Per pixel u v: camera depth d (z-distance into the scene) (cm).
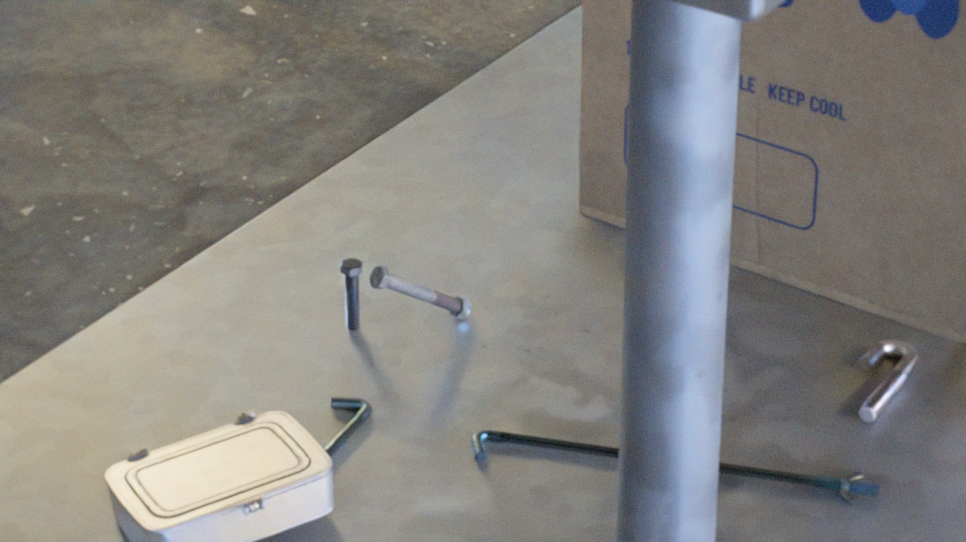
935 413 167.7
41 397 169.6
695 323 102.0
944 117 167.7
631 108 98.8
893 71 168.5
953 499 159.9
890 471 162.4
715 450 106.3
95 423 167.1
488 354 173.8
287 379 171.3
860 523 157.8
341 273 182.6
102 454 164.2
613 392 169.9
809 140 174.7
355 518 158.4
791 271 180.4
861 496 160.2
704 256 100.6
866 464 163.0
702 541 107.9
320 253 184.9
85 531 157.4
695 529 107.2
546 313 178.0
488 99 204.6
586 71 183.4
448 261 183.9
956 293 173.0
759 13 87.8
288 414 167.9
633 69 97.8
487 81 207.2
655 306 101.7
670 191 98.9
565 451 164.3
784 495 160.3
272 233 187.3
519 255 184.5
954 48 165.1
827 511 158.9
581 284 181.2
